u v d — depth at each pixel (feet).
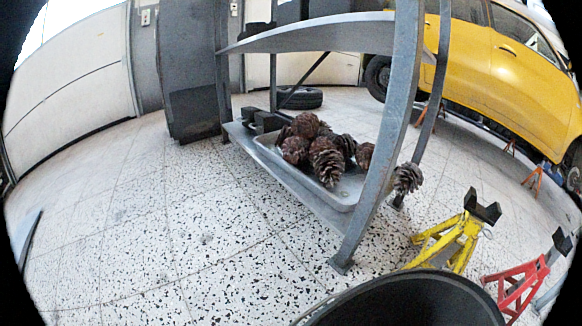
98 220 1.212
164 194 1.829
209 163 2.497
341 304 0.412
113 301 0.593
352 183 1.551
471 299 0.294
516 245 0.846
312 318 0.344
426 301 0.455
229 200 1.859
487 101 2.501
